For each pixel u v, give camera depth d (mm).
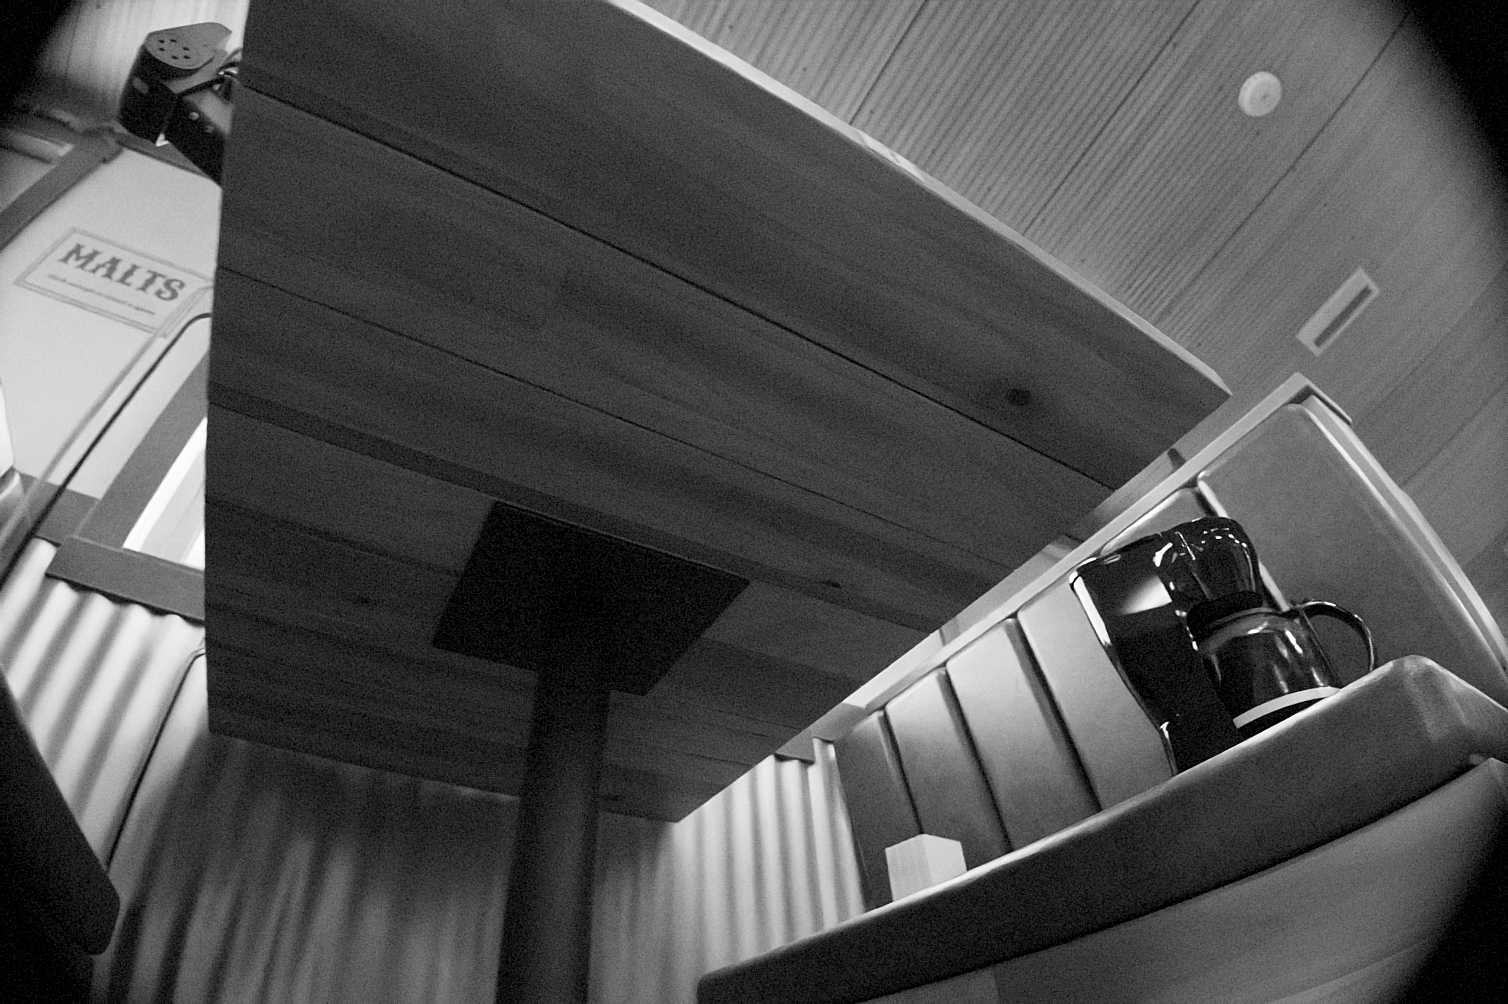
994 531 743
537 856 597
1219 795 546
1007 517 728
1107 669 1090
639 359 568
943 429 637
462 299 522
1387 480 954
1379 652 778
